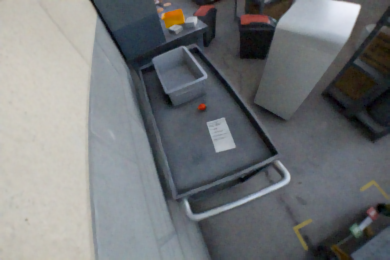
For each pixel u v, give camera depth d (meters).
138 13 0.736
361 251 0.508
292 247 0.782
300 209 0.879
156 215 0.357
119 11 0.701
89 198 0.175
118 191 0.246
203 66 0.817
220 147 0.555
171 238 0.377
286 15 0.756
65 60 0.249
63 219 0.125
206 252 0.824
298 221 0.847
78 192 0.161
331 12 0.658
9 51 0.136
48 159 0.141
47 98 0.174
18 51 0.148
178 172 0.558
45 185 0.125
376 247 0.487
